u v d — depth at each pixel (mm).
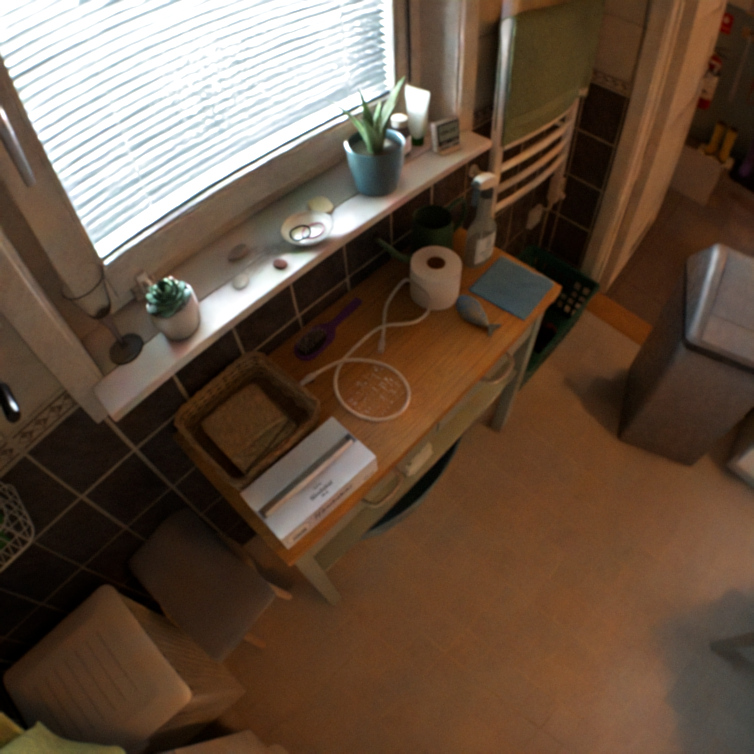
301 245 895
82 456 848
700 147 2952
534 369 1855
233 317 832
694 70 1440
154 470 1041
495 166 1228
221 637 1011
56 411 748
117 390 760
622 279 2214
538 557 1544
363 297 1203
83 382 751
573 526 1593
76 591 1037
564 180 1630
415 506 1593
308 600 1510
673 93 1307
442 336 1127
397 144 951
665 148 1634
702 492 1606
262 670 1381
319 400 1051
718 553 1467
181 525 1156
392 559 1577
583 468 1708
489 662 1364
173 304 756
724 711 1145
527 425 1821
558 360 1974
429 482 1717
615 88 1351
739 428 1735
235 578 1101
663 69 1218
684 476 1650
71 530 921
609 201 1667
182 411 966
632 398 1687
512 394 1582
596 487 1663
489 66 1078
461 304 1112
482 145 1098
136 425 924
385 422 1014
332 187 1020
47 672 851
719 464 1659
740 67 2362
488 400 1431
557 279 2003
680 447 1599
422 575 1541
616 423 1798
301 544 882
